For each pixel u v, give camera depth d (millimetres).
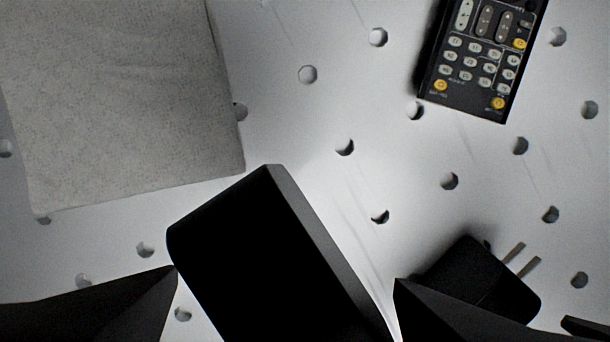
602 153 291
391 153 294
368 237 301
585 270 302
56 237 305
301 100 290
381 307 308
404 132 292
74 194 291
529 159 293
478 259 262
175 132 289
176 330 312
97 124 290
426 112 290
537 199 296
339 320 101
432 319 93
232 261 102
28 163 293
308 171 296
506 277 234
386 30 283
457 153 293
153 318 101
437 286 277
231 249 102
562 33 286
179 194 299
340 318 101
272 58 287
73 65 285
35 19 281
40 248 306
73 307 79
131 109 288
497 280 233
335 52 286
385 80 287
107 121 289
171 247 103
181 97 287
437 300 103
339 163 295
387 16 282
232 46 286
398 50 285
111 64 284
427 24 282
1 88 292
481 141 292
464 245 288
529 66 285
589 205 296
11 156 298
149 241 304
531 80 286
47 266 308
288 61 287
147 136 290
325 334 101
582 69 285
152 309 99
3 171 299
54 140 292
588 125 289
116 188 290
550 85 286
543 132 290
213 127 287
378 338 103
